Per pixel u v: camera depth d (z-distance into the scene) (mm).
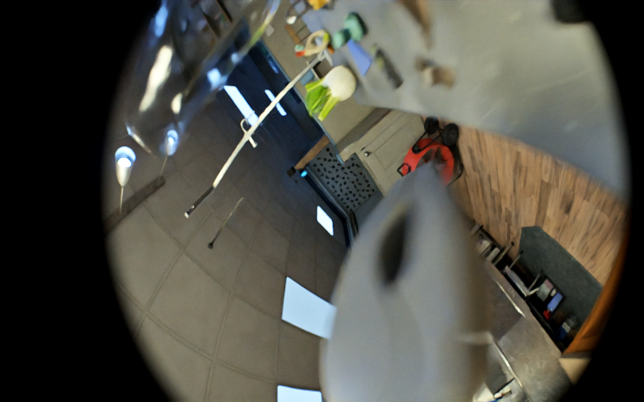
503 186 1305
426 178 89
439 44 125
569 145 58
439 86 168
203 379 489
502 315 1180
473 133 1364
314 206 4249
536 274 1212
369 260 76
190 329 634
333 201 5137
